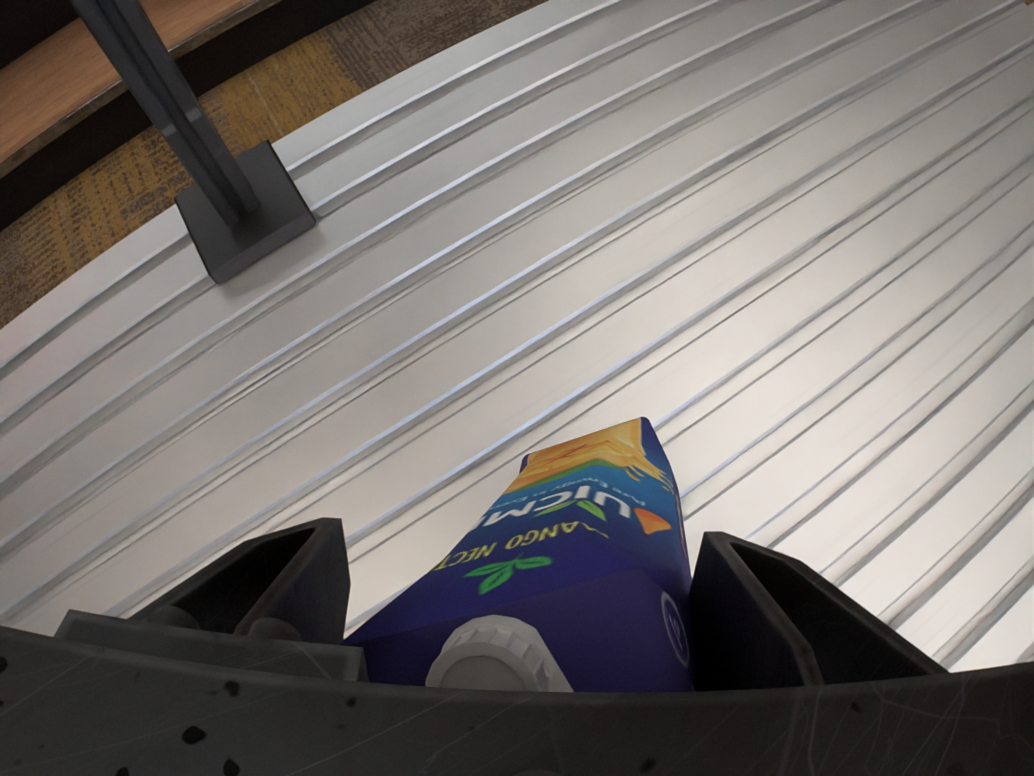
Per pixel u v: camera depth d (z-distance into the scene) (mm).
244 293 347
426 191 362
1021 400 328
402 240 353
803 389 322
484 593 100
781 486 308
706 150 366
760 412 319
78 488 317
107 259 358
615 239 350
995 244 344
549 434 320
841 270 341
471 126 383
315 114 1337
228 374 333
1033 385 330
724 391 335
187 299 358
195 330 341
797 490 307
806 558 297
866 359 327
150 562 304
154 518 323
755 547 101
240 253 341
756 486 308
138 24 223
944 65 386
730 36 393
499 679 86
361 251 366
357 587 299
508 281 344
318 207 364
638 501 149
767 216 353
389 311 341
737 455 314
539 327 335
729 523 303
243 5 1219
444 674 87
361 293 344
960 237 346
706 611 104
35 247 1272
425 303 341
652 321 335
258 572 95
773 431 326
